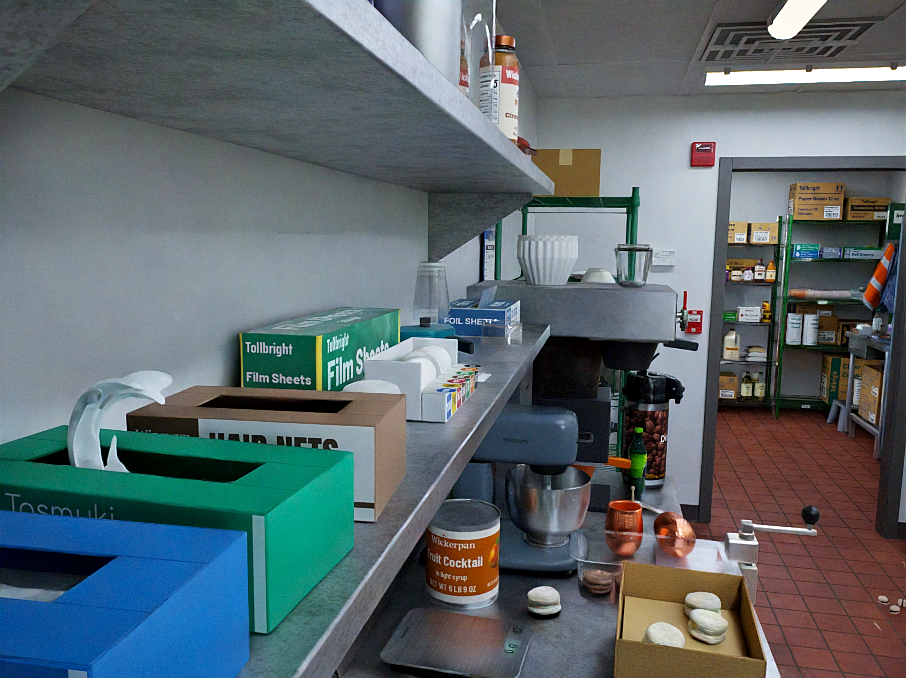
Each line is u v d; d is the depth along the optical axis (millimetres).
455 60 806
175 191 773
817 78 3362
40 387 599
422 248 1794
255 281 955
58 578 374
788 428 6624
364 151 941
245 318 933
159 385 484
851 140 3976
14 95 561
